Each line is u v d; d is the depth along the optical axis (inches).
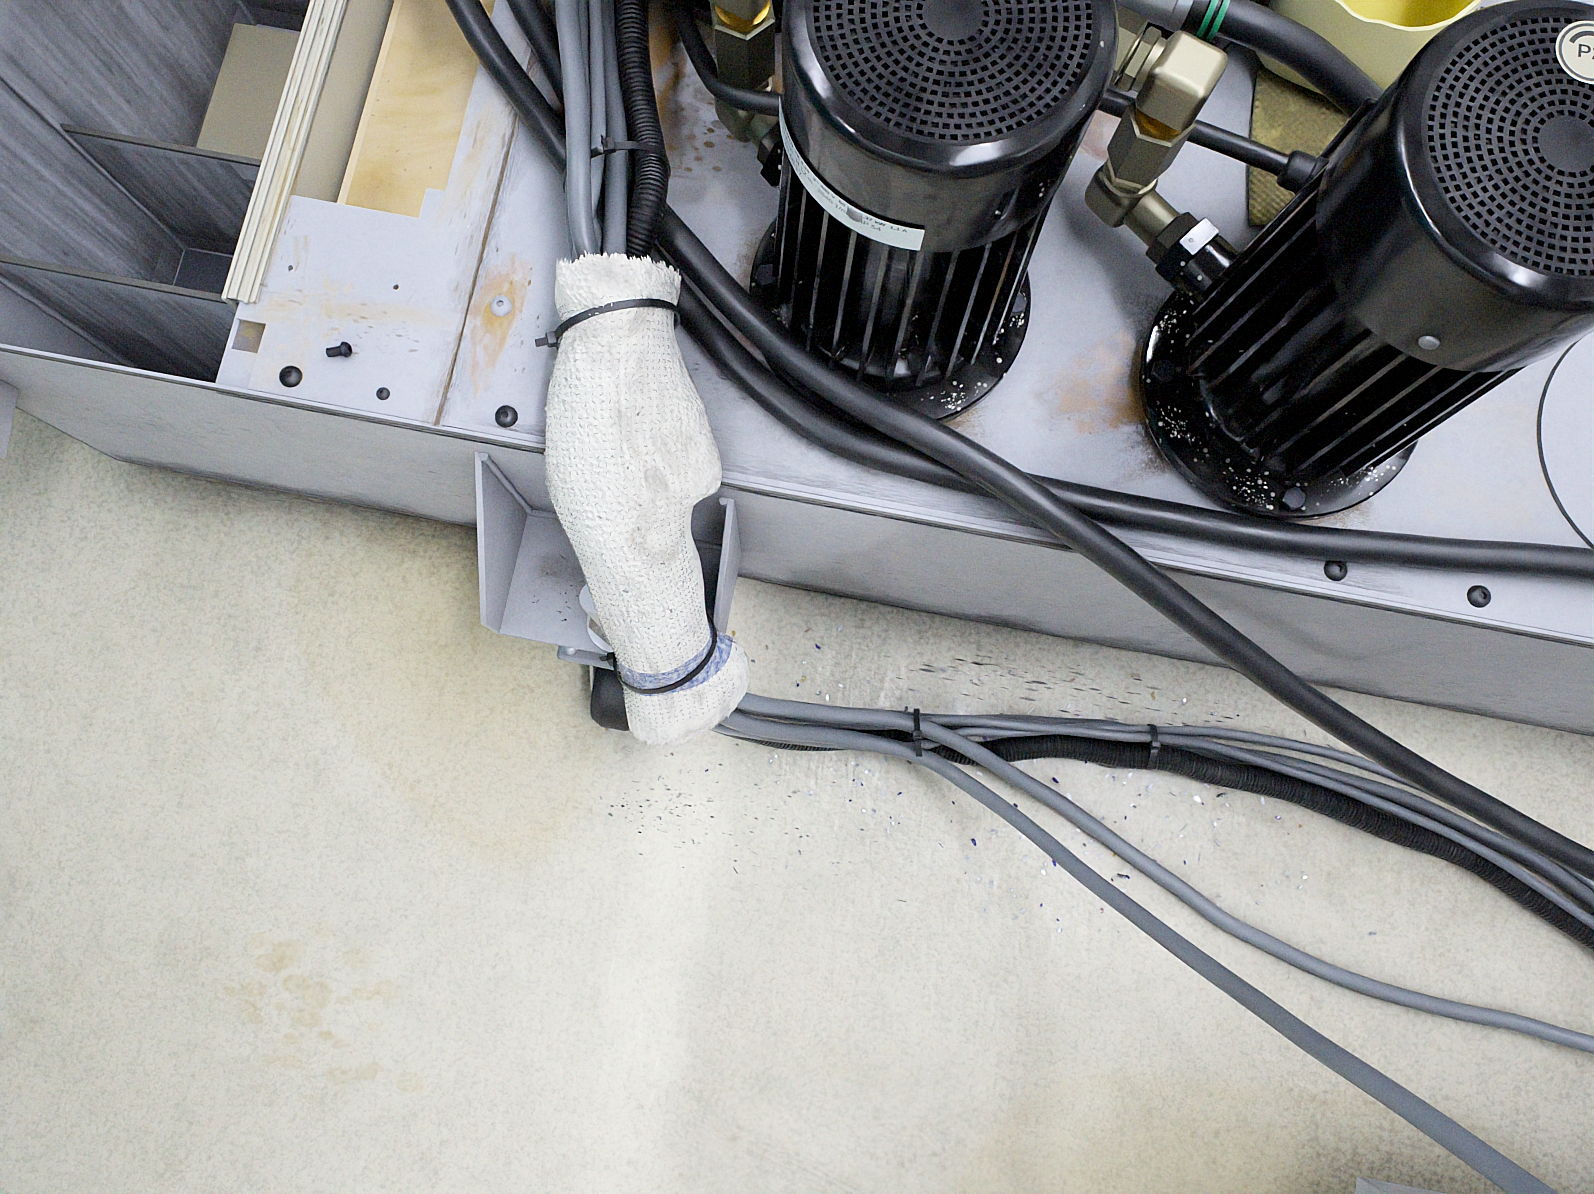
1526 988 37.00
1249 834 37.77
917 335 24.65
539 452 27.70
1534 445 27.96
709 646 29.96
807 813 37.67
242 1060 35.99
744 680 31.87
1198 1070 36.38
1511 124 18.56
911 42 17.86
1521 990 36.99
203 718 37.93
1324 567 27.27
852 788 37.84
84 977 36.37
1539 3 18.15
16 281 30.01
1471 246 17.36
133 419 32.38
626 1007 36.46
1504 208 17.49
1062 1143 35.92
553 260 28.45
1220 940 37.13
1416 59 18.09
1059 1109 36.10
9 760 37.58
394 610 38.69
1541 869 37.27
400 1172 35.46
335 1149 35.55
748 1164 35.66
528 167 28.90
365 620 38.62
